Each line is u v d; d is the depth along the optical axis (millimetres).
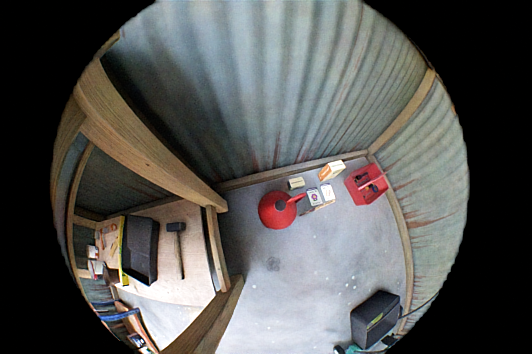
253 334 390
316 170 816
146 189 547
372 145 745
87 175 230
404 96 283
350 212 677
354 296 439
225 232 669
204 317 191
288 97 333
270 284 538
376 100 350
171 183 273
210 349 96
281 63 218
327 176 695
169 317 395
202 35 121
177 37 99
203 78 215
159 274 357
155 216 473
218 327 173
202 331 133
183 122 309
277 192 553
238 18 102
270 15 102
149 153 178
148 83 162
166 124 284
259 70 233
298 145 586
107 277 220
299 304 472
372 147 751
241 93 290
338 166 634
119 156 133
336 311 415
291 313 450
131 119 126
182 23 73
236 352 306
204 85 231
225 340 358
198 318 183
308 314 435
